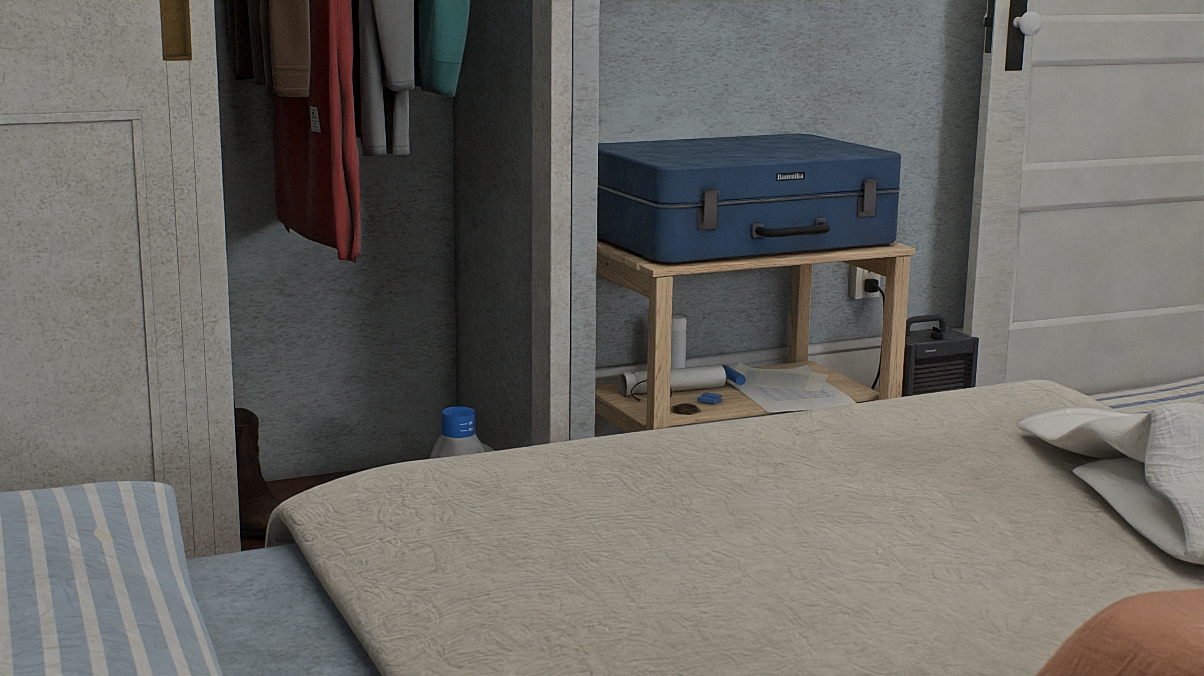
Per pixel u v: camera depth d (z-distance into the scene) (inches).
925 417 66.85
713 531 54.25
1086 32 142.39
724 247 120.37
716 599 48.67
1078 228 147.79
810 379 136.32
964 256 152.49
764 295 143.81
